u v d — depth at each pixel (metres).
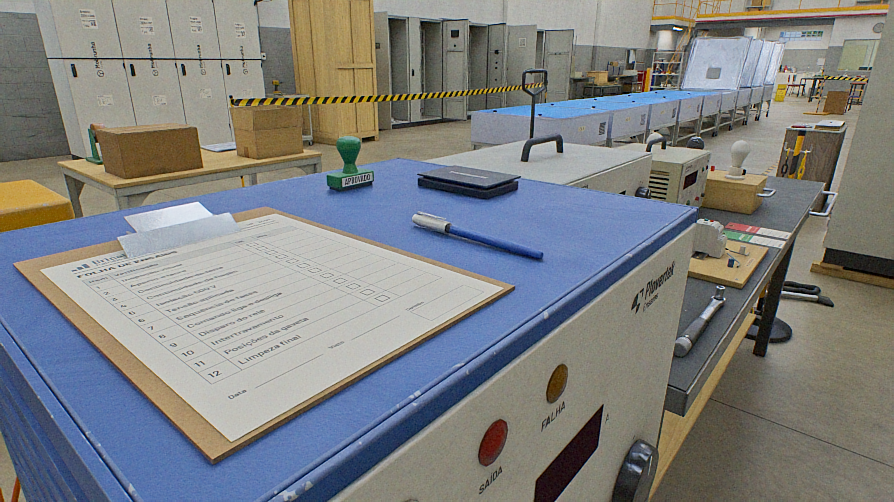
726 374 2.239
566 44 13.480
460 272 0.400
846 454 1.783
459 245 0.467
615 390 0.487
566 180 0.863
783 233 1.485
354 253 0.437
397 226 0.520
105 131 2.328
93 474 0.207
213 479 0.205
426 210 0.577
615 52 20.446
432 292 0.363
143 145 2.337
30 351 0.295
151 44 6.185
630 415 0.551
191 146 2.502
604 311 0.412
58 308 0.340
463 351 0.296
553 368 0.358
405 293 0.362
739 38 10.096
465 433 0.283
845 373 2.249
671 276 0.551
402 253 0.439
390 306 0.342
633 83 22.553
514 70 12.345
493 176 0.669
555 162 1.017
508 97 12.663
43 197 0.744
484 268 0.415
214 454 0.214
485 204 0.602
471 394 0.282
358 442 0.225
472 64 12.372
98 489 0.204
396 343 0.297
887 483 1.661
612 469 0.545
